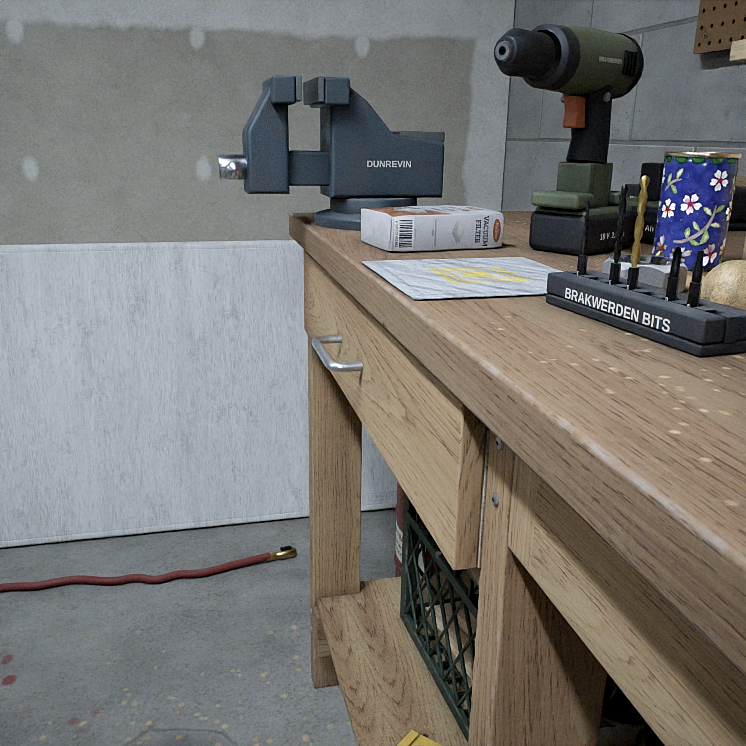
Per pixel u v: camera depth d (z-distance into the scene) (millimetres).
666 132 1356
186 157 1855
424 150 1012
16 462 1857
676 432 327
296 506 2048
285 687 1437
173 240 1908
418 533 1189
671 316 456
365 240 874
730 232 1044
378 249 834
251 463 1999
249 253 1910
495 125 2015
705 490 274
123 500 1934
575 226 798
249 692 1423
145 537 1959
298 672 1478
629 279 515
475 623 1230
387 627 1295
